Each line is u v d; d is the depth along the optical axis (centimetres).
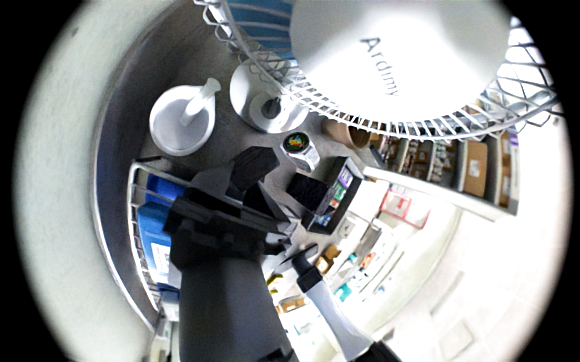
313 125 24.3
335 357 164.6
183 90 7.8
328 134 23.6
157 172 8.1
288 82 9.4
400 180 105.0
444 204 183.6
